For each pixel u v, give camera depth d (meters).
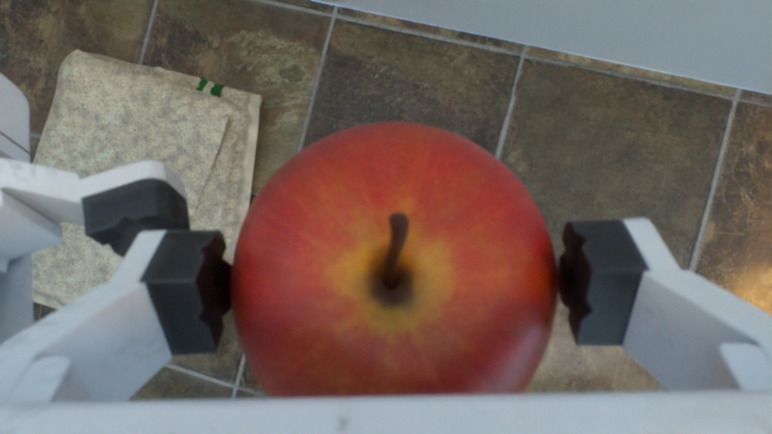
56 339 0.085
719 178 0.443
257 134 0.489
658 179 0.449
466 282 0.097
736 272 0.438
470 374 0.096
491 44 0.473
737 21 0.344
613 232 0.104
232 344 0.495
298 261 0.098
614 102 0.457
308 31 0.497
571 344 0.454
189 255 0.103
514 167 0.466
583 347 0.452
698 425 0.061
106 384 0.095
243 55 0.505
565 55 0.464
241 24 0.506
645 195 0.450
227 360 0.495
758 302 0.435
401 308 0.099
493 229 0.099
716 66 0.416
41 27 0.536
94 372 0.093
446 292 0.097
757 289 0.436
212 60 0.509
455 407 0.065
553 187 0.461
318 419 0.064
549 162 0.462
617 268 0.096
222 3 0.510
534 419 0.063
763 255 0.436
